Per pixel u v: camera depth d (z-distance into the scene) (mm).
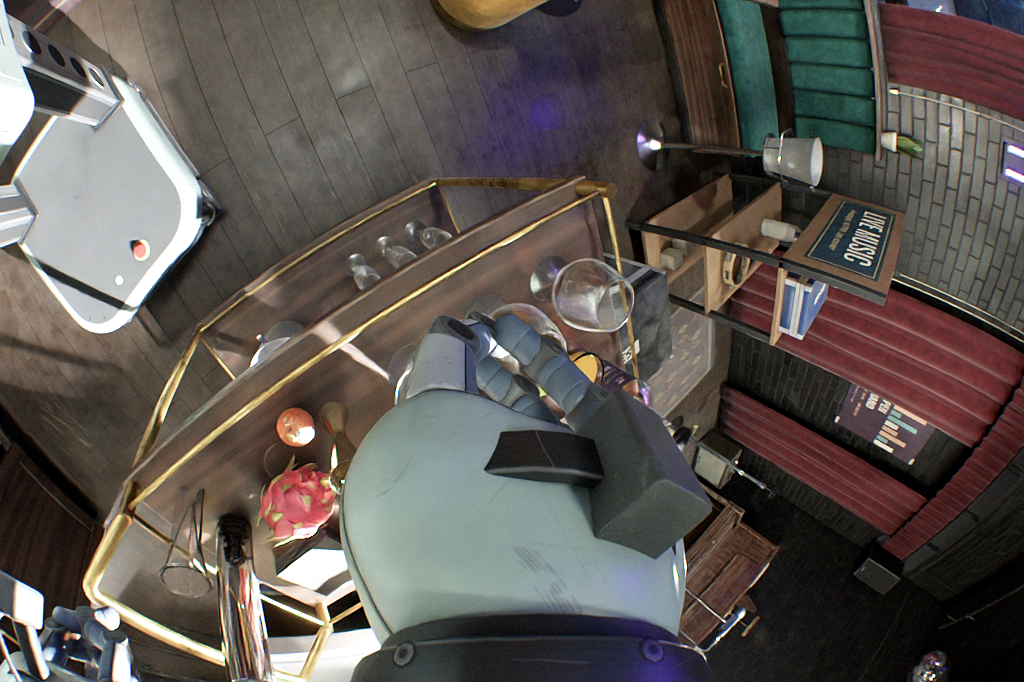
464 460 62
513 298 509
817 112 1281
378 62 864
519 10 803
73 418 592
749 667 2113
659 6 1246
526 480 60
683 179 1827
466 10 812
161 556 903
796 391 2573
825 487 2468
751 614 2522
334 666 518
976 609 755
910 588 1767
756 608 2458
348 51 799
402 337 437
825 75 1108
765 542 2761
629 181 1611
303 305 880
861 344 1719
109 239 453
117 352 685
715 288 1521
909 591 1745
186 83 561
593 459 65
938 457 1448
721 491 3692
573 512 56
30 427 446
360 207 1035
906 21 548
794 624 2236
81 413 616
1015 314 715
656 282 1241
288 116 794
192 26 480
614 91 1365
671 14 1203
